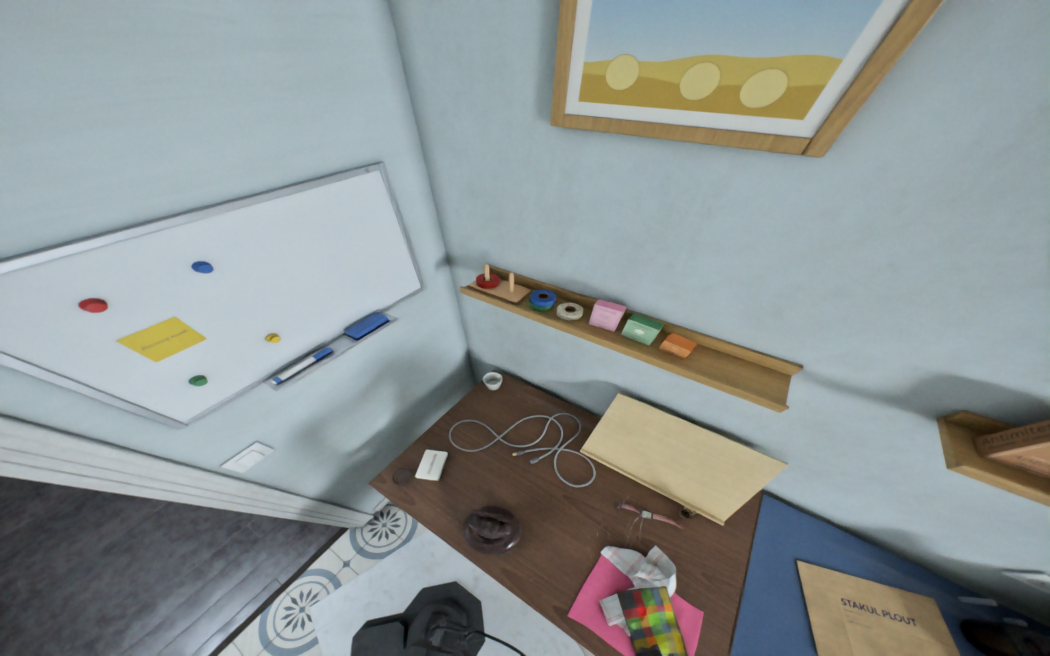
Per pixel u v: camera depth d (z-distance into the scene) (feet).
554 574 2.827
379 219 2.380
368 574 2.955
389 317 2.844
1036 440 1.494
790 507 3.235
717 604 2.680
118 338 1.577
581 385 3.780
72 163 1.230
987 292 1.368
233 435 2.398
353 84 1.824
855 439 2.300
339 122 1.868
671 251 1.968
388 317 2.844
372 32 1.766
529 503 3.257
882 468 2.369
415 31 1.789
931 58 1.029
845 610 2.644
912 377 1.783
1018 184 1.122
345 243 2.266
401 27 1.812
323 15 1.572
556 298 2.772
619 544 2.995
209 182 1.563
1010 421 1.692
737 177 1.522
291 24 1.500
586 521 3.137
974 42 0.972
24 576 4.552
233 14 1.349
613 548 2.948
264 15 1.419
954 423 1.817
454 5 1.600
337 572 4.595
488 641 2.629
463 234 2.862
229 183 1.624
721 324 2.169
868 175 1.294
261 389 2.381
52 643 4.051
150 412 1.845
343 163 2.004
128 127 1.289
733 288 1.938
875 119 1.179
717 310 2.105
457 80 1.870
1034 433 1.515
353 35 1.706
